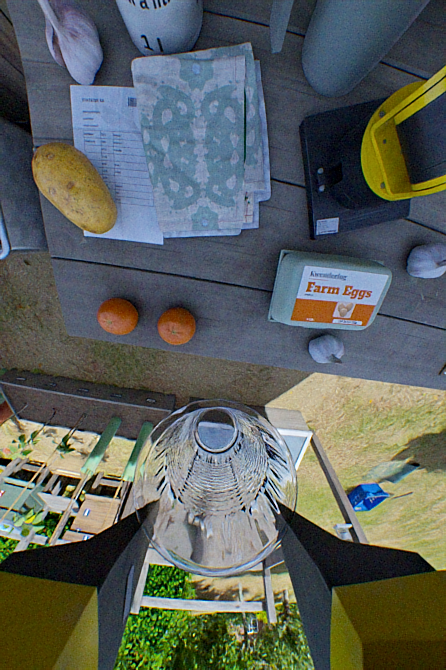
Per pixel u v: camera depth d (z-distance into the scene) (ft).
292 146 0.656
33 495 6.543
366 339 1.065
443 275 0.859
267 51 0.515
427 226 0.766
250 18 0.478
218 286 0.943
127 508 6.285
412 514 10.547
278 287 0.801
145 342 1.120
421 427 5.844
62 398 4.787
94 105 0.599
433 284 0.885
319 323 0.783
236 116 0.575
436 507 10.115
